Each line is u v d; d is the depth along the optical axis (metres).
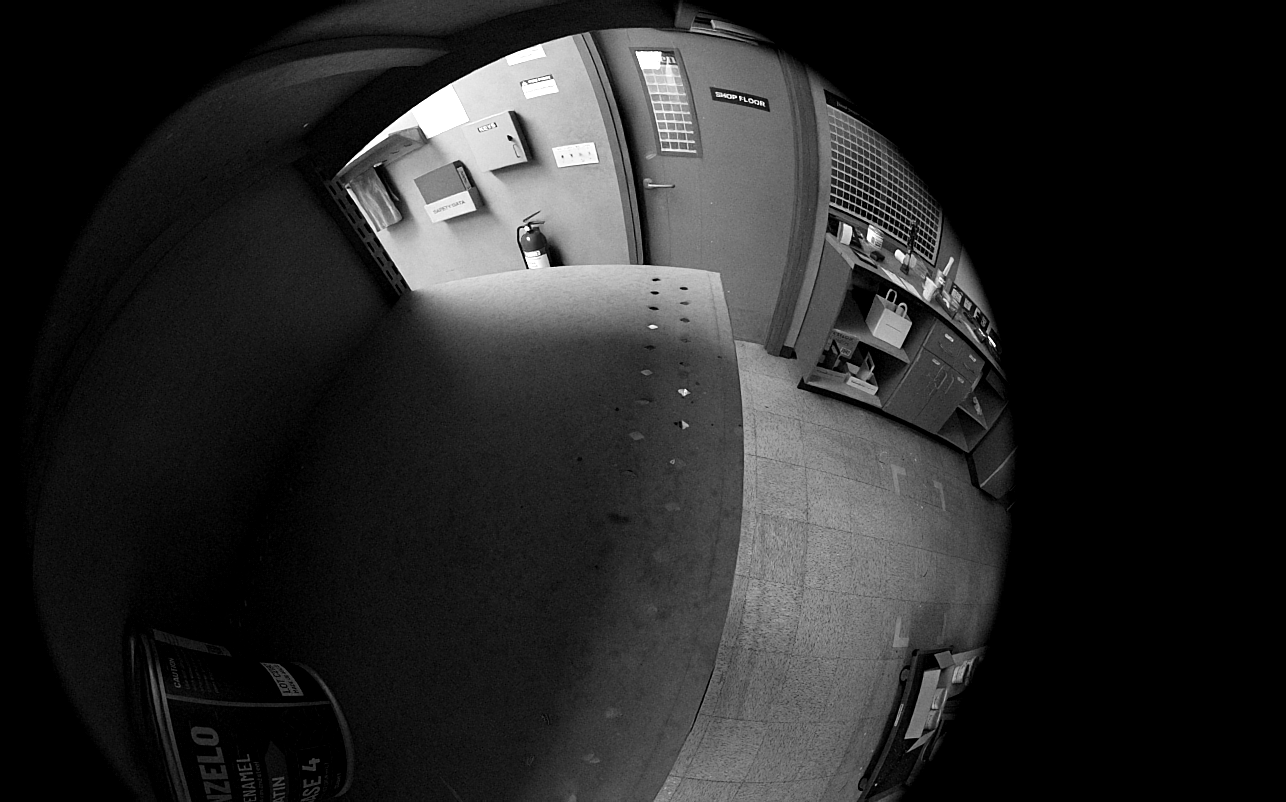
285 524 0.229
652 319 0.199
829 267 0.679
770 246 0.907
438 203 1.259
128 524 0.125
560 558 0.144
